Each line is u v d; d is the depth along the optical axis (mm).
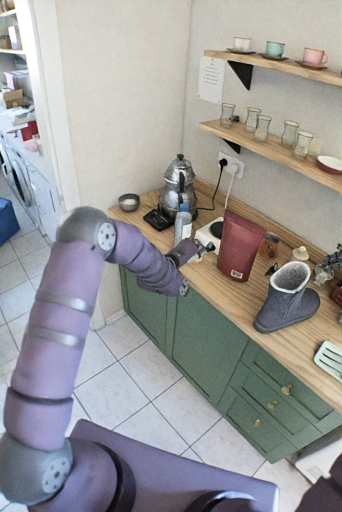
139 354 1741
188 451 1315
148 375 1638
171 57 1151
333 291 966
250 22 905
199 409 1491
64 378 363
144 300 1548
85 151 1150
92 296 417
